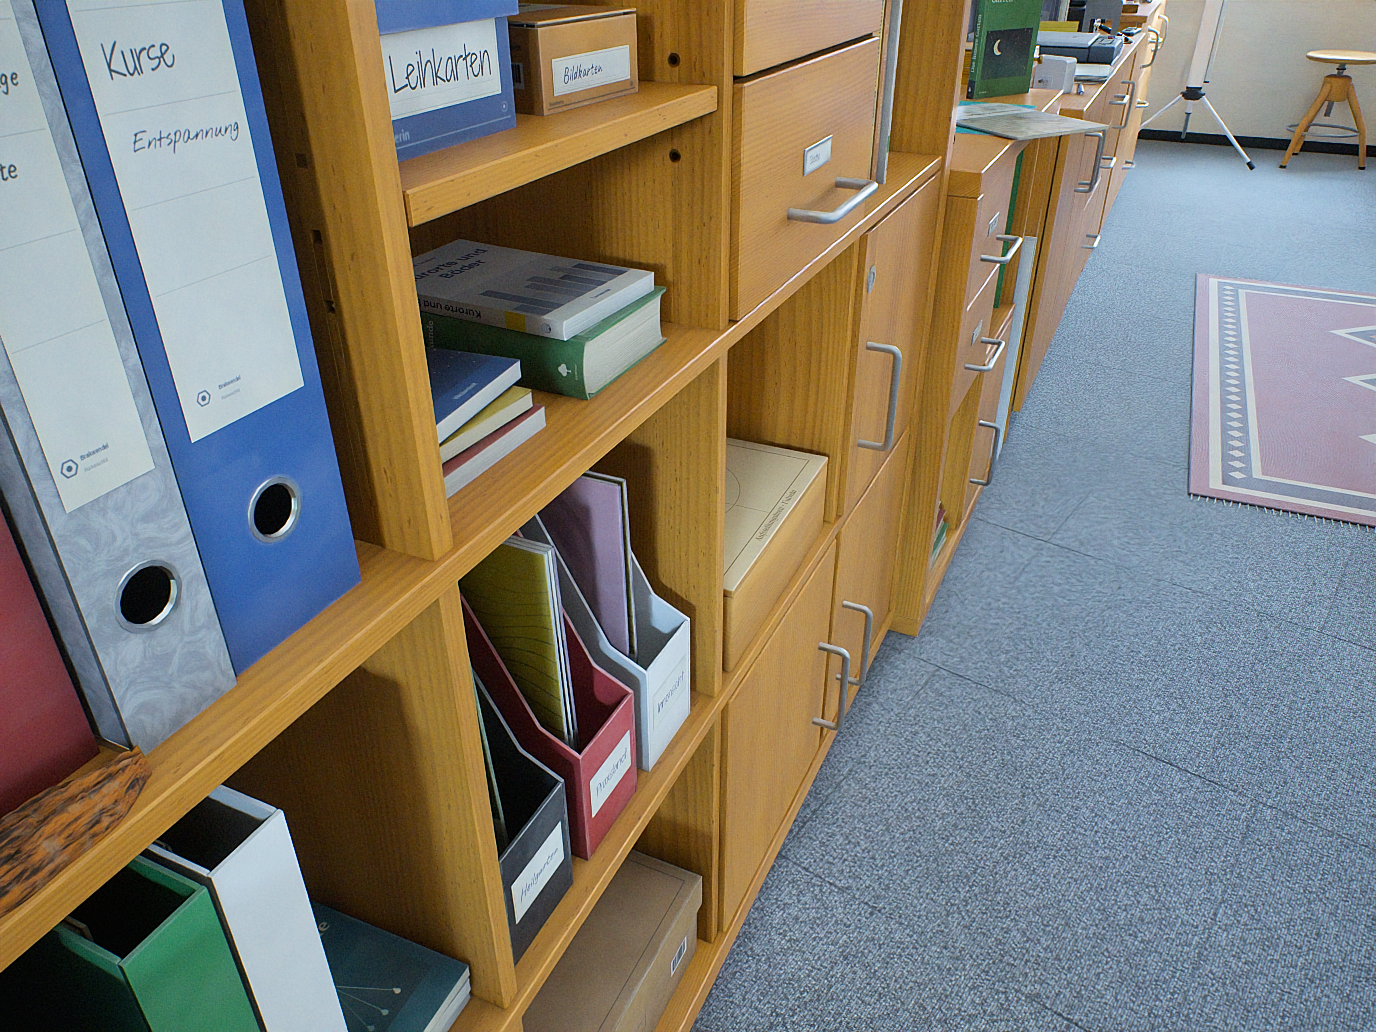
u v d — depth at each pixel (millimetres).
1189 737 1584
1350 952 1259
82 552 353
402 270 444
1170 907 1316
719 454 850
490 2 517
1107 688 1684
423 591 500
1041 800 1473
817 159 882
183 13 347
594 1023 963
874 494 1418
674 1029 1089
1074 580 1954
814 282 1124
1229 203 4423
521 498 568
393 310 445
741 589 988
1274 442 2441
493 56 535
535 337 674
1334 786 1496
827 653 1390
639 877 1108
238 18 368
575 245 812
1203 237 3971
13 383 318
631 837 841
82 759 391
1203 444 2432
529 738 774
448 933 689
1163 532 2103
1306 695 1668
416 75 486
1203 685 1690
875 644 1666
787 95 791
